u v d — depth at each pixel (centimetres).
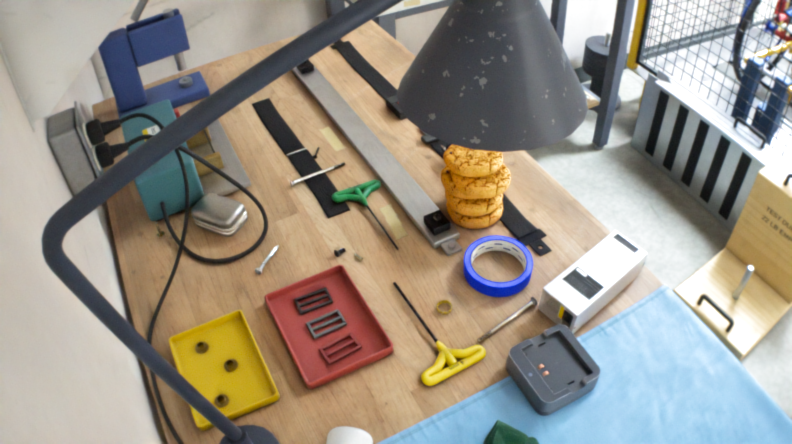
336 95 116.1
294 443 66.9
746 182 193.4
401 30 216.4
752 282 183.9
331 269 84.0
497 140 41.9
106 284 76.0
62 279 37.7
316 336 76.9
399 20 213.2
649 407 67.3
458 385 71.7
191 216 95.1
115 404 54.1
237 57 132.4
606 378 70.8
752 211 178.5
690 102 206.1
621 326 76.3
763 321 171.9
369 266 86.1
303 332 78.0
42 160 60.8
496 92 41.0
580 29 259.8
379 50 130.8
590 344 74.6
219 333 78.1
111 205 98.1
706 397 67.3
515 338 76.2
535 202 94.1
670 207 219.6
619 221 215.5
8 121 49.7
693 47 259.9
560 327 72.7
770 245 175.9
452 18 41.7
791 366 164.1
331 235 90.8
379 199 96.0
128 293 83.9
